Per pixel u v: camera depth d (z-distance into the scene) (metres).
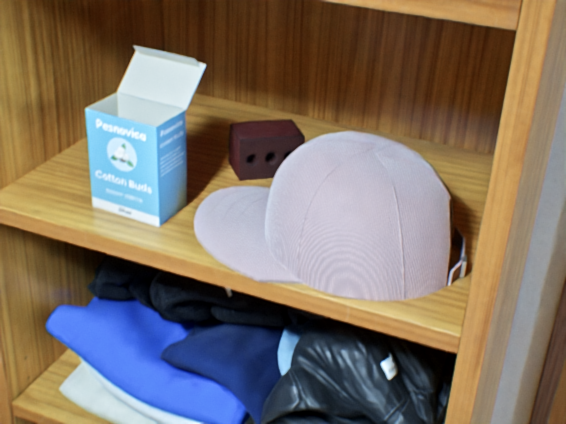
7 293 0.957
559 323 1.102
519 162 0.621
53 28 0.926
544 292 1.106
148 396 0.935
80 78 0.995
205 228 0.817
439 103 1.039
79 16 0.965
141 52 0.872
